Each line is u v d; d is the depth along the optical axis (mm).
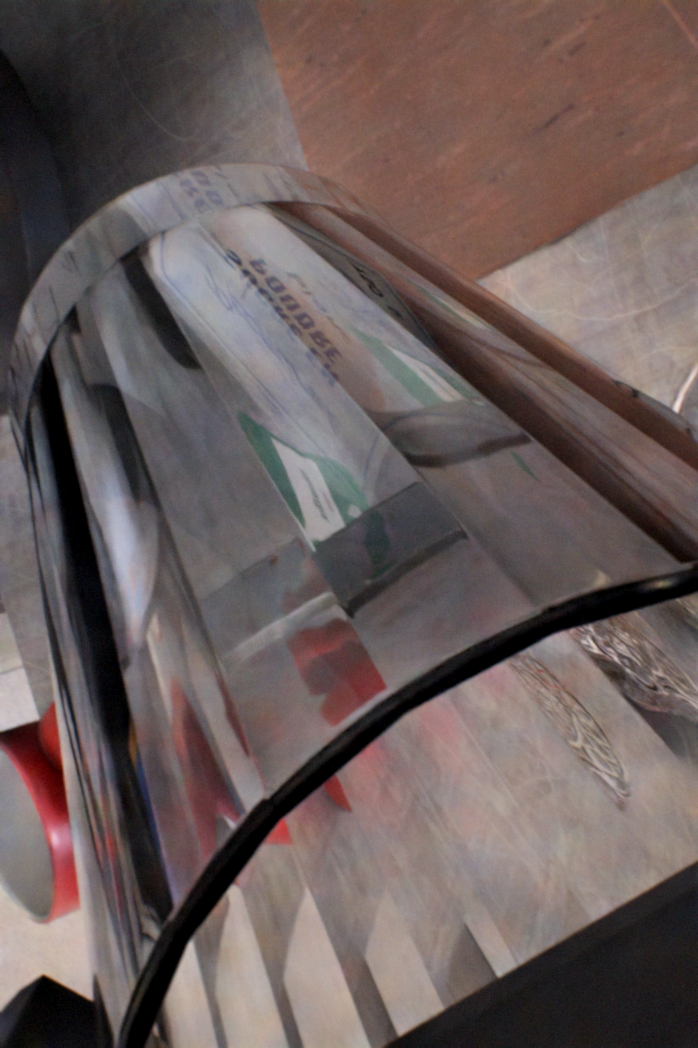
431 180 558
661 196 483
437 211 560
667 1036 57
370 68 570
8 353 831
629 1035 58
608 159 491
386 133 572
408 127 562
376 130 576
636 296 500
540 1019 61
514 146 522
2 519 932
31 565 915
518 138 520
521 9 505
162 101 691
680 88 463
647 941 60
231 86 647
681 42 459
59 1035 149
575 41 491
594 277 513
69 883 718
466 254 553
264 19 613
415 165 563
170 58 678
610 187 493
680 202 478
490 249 543
